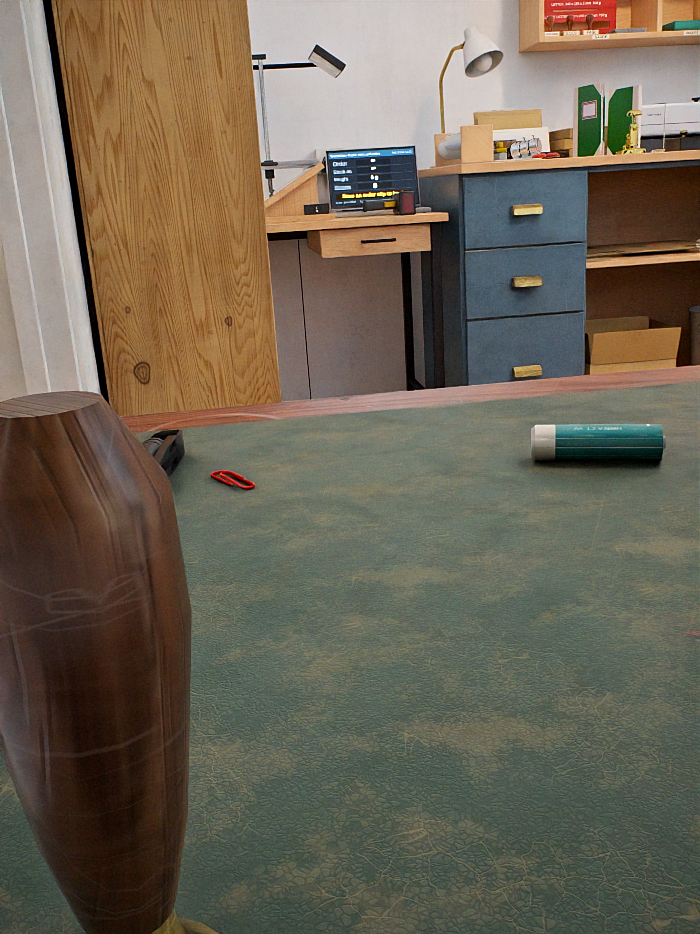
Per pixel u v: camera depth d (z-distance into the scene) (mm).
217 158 1361
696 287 3551
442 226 2984
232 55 1323
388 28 3141
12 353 1295
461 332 2868
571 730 181
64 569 87
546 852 149
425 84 3212
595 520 290
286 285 3352
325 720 190
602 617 227
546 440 346
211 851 154
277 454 386
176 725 102
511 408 439
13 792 173
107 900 104
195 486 350
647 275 3509
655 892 139
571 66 3262
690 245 3077
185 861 152
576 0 3135
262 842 155
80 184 1346
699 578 245
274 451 391
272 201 2784
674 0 3236
